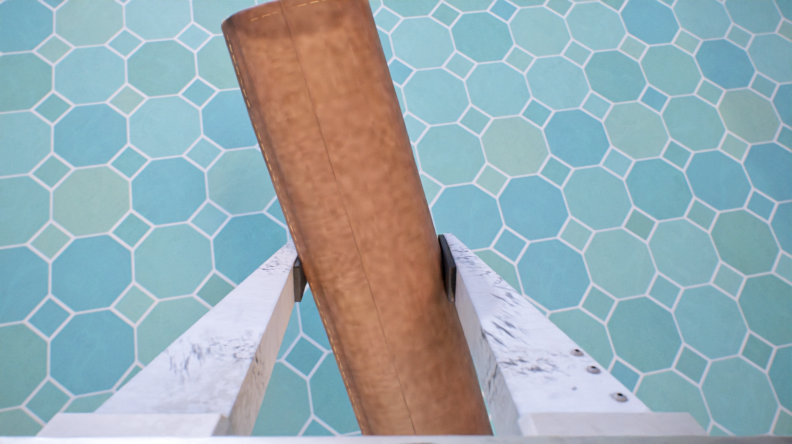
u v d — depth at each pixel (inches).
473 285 5.69
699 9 18.21
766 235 15.43
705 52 17.58
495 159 15.49
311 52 5.70
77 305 13.05
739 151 16.36
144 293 13.29
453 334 6.79
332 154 5.91
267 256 13.89
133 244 13.69
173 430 3.26
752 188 15.94
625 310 14.27
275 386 12.81
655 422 3.35
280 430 12.49
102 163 14.37
